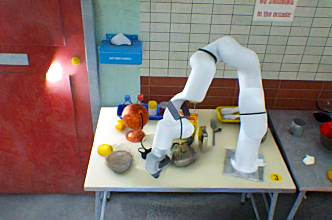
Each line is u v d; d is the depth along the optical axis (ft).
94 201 7.611
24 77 6.047
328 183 4.997
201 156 5.382
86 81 6.126
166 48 5.906
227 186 4.882
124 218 7.266
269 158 5.397
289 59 6.044
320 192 7.959
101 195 5.096
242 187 4.878
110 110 6.327
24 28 5.545
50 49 5.775
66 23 5.524
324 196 7.957
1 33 5.589
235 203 7.699
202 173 5.077
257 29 5.729
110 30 5.716
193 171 5.105
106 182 4.867
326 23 5.681
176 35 5.776
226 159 5.294
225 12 5.562
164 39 5.814
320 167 5.268
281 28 5.723
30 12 5.399
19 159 7.128
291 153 5.513
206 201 7.718
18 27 5.534
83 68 5.980
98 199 5.107
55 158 7.121
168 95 6.440
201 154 5.420
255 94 4.229
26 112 6.467
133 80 6.253
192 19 5.623
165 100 6.502
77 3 5.346
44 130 6.709
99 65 6.077
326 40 5.850
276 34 5.781
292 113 6.448
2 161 7.155
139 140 5.605
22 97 6.279
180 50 5.930
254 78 4.299
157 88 6.353
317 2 5.484
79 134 6.797
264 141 5.739
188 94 4.341
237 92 6.417
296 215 7.483
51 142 6.880
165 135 4.422
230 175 5.041
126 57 5.580
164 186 4.842
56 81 6.098
